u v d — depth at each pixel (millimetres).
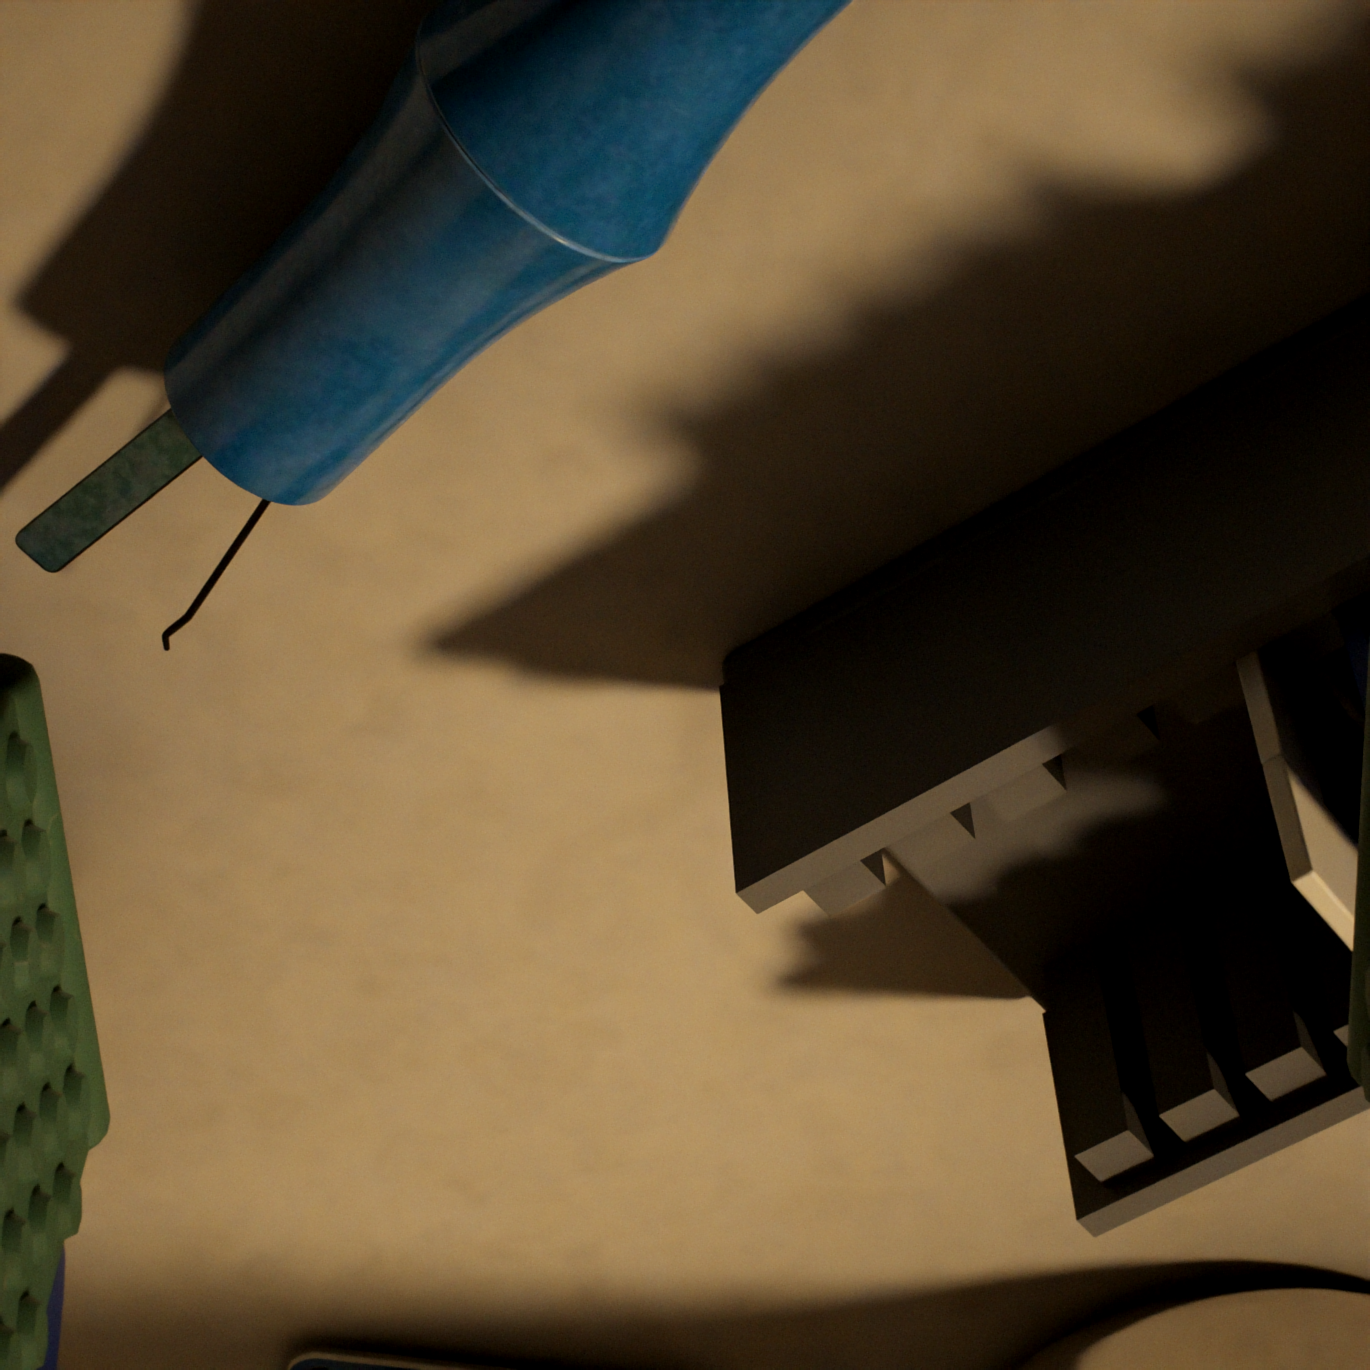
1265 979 318
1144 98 277
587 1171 360
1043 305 290
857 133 278
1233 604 276
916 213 283
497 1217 365
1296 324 292
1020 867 328
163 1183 359
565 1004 343
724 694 310
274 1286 370
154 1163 356
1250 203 284
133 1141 354
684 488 301
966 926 333
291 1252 367
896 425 297
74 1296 370
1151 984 326
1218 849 327
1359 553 271
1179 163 281
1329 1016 311
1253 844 327
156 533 302
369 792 323
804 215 283
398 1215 364
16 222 280
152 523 301
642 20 246
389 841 327
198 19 268
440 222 256
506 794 324
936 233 284
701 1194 364
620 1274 372
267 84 272
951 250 285
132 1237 364
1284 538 277
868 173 280
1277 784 266
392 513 301
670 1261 371
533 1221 365
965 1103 356
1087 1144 319
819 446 298
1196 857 328
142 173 277
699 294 287
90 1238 364
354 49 270
